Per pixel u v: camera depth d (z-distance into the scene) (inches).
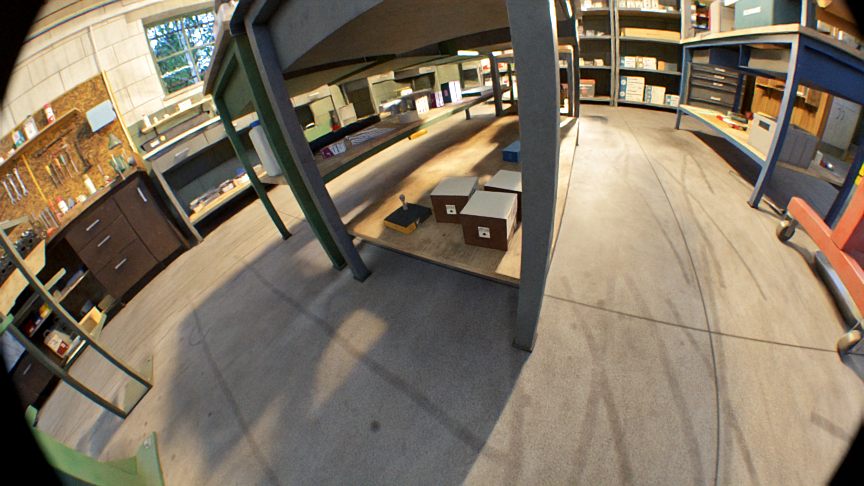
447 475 11.93
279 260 38.81
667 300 18.39
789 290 11.09
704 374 11.43
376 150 35.62
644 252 24.32
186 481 8.15
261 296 31.27
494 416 15.12
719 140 49.31
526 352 19.02
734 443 6.01
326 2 10.25
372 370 20.08
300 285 32.03
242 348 23.18
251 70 17.16
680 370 12.79
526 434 13.42
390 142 37.84
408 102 62.95
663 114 80.55
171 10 35.64
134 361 19.71
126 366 13.47
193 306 31.46
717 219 24.36
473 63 141.10
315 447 13.95
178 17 41.25
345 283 30.85
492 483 10.98
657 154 46.03
